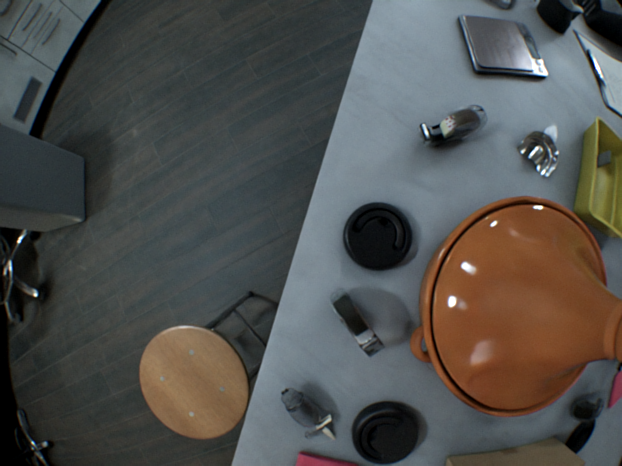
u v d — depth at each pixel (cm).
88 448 124.6
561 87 40.0
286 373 40.8
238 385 69.1
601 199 37.7
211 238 126.4
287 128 127.2
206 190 128.4
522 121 40.4
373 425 37.0
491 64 39.9
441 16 42.9
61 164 118.6
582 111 39.4
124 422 123.7
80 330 129.4
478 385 31.1
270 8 133.6
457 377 32.1
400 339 39.7
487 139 40.7
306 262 41.8
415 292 40.1
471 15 41.2
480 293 30.1
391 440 36.5
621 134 38.0
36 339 132.2
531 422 36.5
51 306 132.3
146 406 123.3
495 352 28.4
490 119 40.9
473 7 42.6
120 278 129.2
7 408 133.9
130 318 127.2
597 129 34.0
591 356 18.8
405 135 41.9
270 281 122.6
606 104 38.4
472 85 41.5
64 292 131.9
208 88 132.5
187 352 71.0
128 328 126.9
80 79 142.3
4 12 71.6
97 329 128.5
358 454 38.8
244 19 134.3
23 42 90.4
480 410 31.5
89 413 125.9
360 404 39.5
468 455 36.7
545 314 23.7
